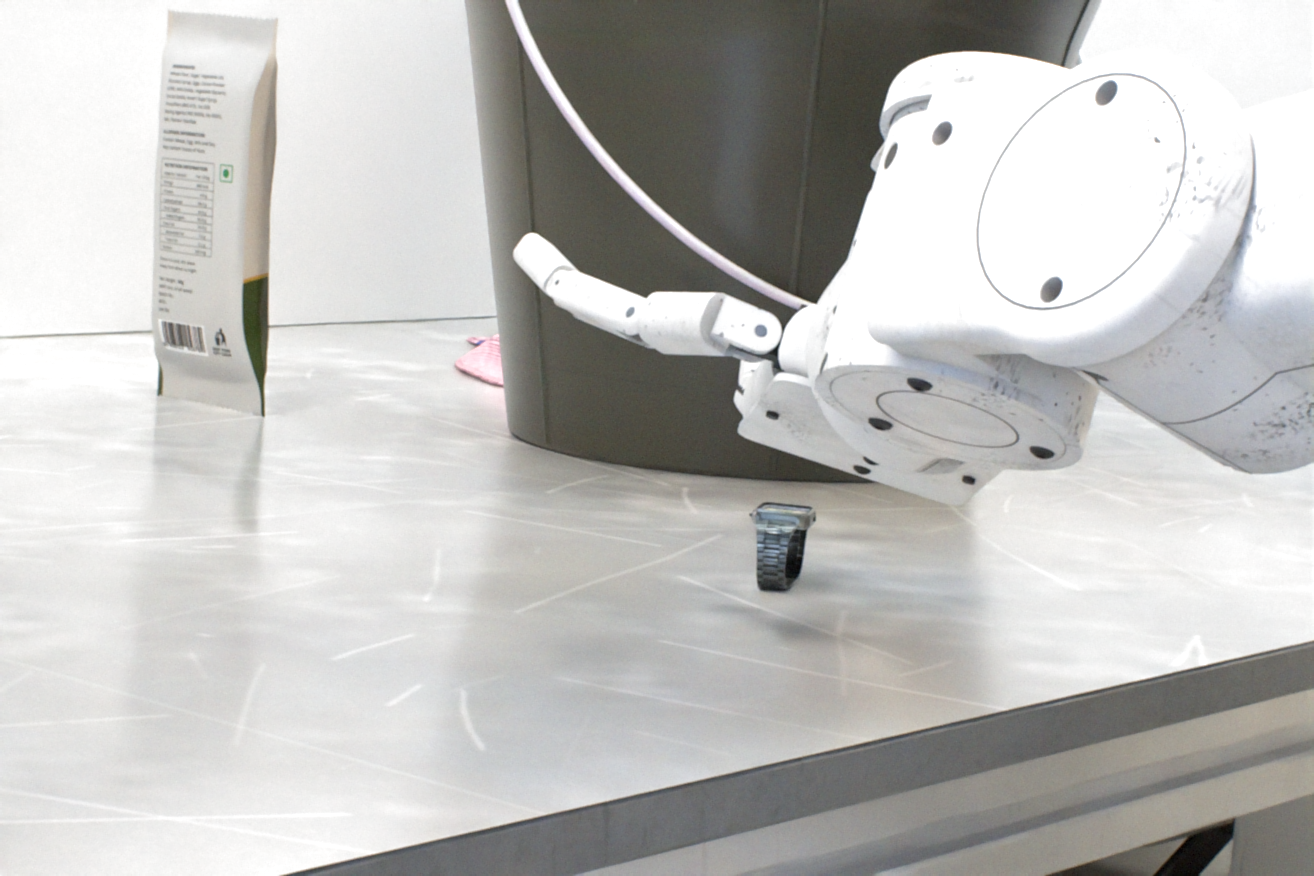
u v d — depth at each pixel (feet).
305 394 5.247
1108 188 2.543
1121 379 2.589
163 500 4.080
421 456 4.637
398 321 6.526
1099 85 2.598
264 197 4.887
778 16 4.440
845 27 4.452
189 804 2.587
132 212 5.928
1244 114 2.573
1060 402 2.759
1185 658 3.520
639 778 2.786
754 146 4.498
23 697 2.923
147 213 5.957
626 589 3.691
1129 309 2.485
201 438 4.656
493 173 4.808
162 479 4.250
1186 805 3.572
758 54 4.460
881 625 3.584
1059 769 3.343
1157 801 3.518
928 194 2.697
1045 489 4.768
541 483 4.460
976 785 3.219
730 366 4.596
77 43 5.768
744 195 4.520
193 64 4.924
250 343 4.905
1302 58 6.100
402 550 3.841
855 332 2.788
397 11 6.398
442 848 2.542
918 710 3.149
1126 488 4.842
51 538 3.749
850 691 3.215
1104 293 2.499
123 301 5.941
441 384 5.517
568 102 4.468
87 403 4.944
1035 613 3.729
